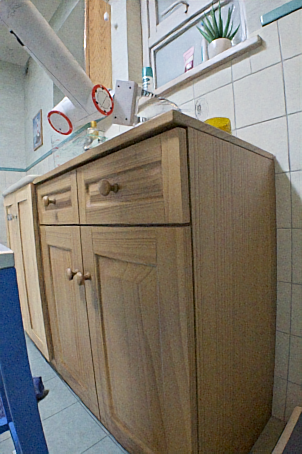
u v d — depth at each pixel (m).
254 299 0.524
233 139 0.444
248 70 0.640
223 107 0.710
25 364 0.212
